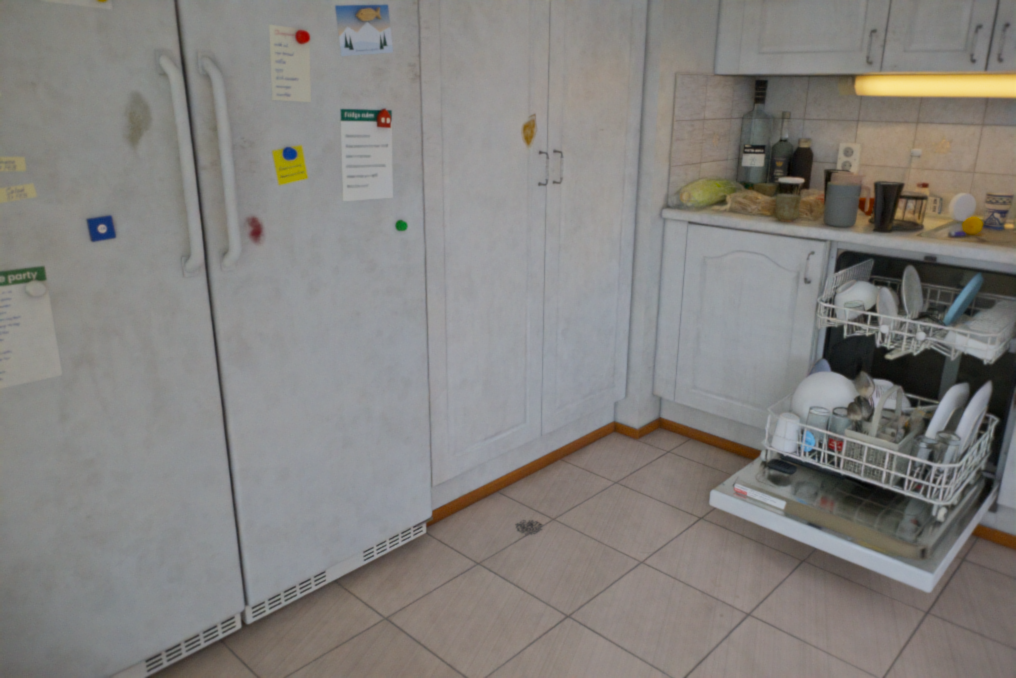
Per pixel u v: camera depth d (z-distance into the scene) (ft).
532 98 7.521
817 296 8.231
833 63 8.438
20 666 4.963
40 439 4.756
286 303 5.808
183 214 5.098
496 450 8.276
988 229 8.081
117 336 4.958
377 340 6.525
